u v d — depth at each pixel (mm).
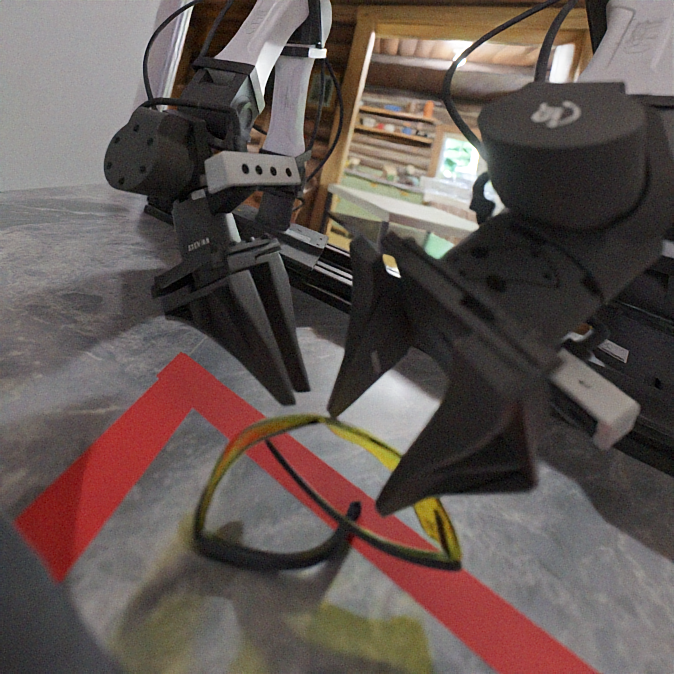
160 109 805
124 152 232
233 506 169
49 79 555
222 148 287
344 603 143
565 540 195
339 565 156
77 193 605
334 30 1915
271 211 524
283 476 190
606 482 246
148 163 216
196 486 174
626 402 162
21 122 527
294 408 241
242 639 125
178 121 244
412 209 1426
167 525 154
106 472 169
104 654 73
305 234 532
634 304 325
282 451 205
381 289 179
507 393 107
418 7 1670
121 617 123
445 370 185
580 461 260
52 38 545
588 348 194
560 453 263
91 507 153
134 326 285
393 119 4338
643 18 246
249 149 2069
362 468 208
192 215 256
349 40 1879
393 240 180
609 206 136
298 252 463
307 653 126
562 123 140
